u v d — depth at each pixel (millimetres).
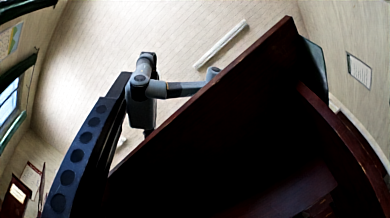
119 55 2560
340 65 2070
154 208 924
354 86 1885
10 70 1136
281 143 682
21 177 2165
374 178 154
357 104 1986
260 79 483
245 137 622
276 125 608
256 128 602
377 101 1308
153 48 2580
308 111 441
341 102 2629
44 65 2352
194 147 620
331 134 325
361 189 209
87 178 421
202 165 692
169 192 808
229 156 678
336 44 1885
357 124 2117
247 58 441
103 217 892
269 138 647
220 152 655
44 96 2718
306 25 2475
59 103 2882
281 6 2322
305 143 632
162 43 2553
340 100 2640
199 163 681
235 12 2372
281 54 441
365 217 185
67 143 3563
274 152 713
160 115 3348
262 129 610
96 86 2811
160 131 558
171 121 539
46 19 1588
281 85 504
